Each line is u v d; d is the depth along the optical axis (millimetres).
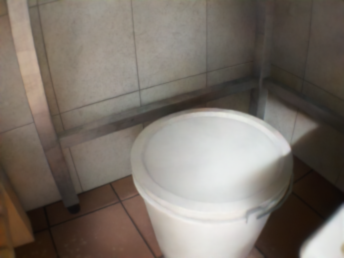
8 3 399
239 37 778
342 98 625
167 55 694
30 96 502
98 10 557
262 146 494
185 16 664
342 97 624
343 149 662
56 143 577
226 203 381
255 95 844
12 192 579
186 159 476
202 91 734
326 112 625
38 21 504
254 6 751
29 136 609
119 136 737
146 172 445
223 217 381
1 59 498
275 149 484
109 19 579
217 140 516
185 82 761
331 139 694
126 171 805
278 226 631
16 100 555
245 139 514
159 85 726
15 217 556
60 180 624
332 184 725
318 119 721
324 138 717
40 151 641
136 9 597
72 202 671
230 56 795
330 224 65
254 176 431
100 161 744
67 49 564
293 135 830
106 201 735
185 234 433
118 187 778
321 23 609
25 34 443
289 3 677
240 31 769
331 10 565
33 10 487
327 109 636
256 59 789
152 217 487
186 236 436
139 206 717
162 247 545
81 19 548
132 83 684
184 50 711
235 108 908
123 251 601
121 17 590
